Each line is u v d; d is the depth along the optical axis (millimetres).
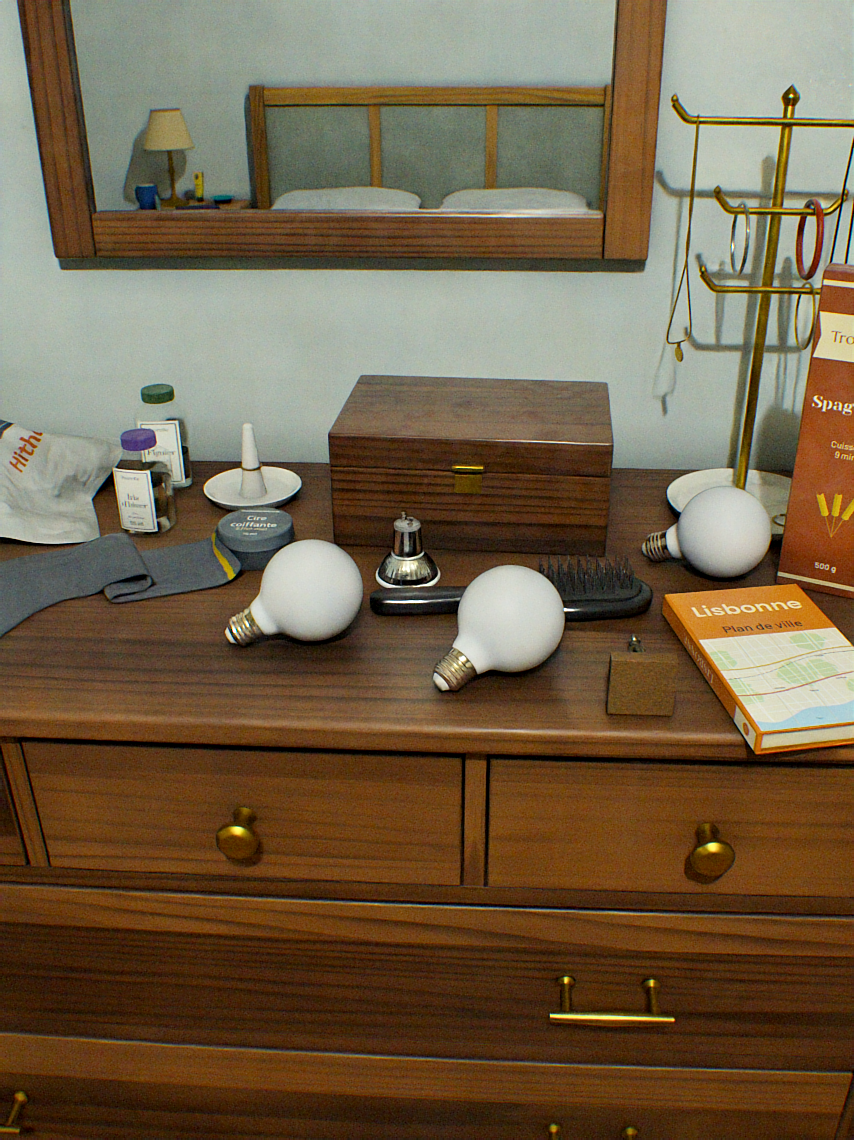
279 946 881
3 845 847
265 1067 957
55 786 815
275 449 1198
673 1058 924
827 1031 893
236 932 877
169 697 782
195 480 1134
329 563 811
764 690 754
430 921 857
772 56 981
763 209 936
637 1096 946
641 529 1024
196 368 1159
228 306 1125
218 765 795
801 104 999
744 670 776
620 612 867
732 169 1031
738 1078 928
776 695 748
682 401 1144
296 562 808
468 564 963
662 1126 965
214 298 1121
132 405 1183
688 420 1154
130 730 766
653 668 742
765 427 1152
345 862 833
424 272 1096
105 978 914
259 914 865
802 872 811
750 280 1080
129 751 794
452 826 809
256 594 917
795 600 866
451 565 961
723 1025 896
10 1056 974
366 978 893
